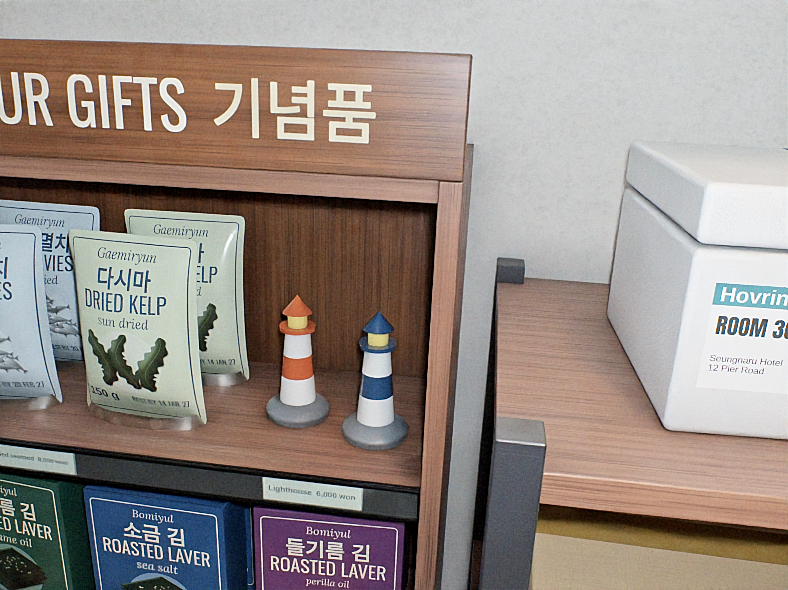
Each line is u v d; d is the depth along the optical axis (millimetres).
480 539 867
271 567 721
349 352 837
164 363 673
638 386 531
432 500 612
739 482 413
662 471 422
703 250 428
